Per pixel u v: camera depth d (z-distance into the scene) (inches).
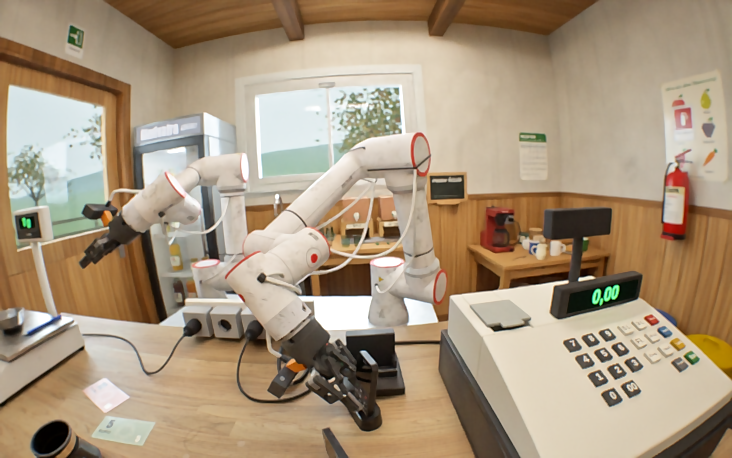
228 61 83.18
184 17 64.66
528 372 11.30
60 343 19.67
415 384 20.40
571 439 7.72
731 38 20.54
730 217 28.90
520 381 10.94
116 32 53.04
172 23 65.97
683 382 7.76
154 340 26.82
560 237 17.39
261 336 27.30
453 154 88.04
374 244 74.45
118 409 15.75
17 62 28.76
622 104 55.89
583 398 9.22
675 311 42.42
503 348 12.99
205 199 67.85
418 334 28.04
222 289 41.50
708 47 26.47
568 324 13.64
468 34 81.50
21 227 20.74
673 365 8.81
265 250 21.53
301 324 17.39
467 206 90.59
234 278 17.14
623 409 8.02
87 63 45.89
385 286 37.02
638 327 11.77
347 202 79.61
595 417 8.20
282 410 18.10
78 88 46.47
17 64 29.03
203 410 17.40
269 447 14.61
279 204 90.41
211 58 82.88
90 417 14.11
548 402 9.57
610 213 17.11
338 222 91.73
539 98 84.54
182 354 24.68
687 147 38.25
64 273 44.55
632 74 49.82
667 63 38.26
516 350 12.71
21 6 24.57
